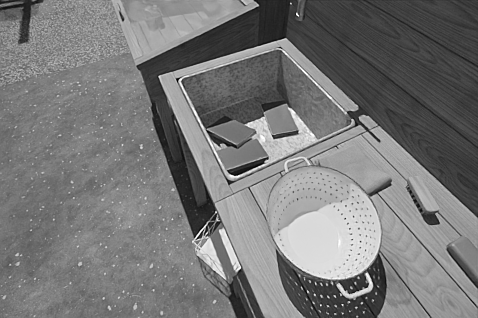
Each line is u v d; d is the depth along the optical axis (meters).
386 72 0.755
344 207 0.628
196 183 1.439
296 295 0.543
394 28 0.691
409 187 0.702
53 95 2.247
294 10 1.045
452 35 0.576
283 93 1.201
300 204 0.653
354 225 0.602
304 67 1.029
